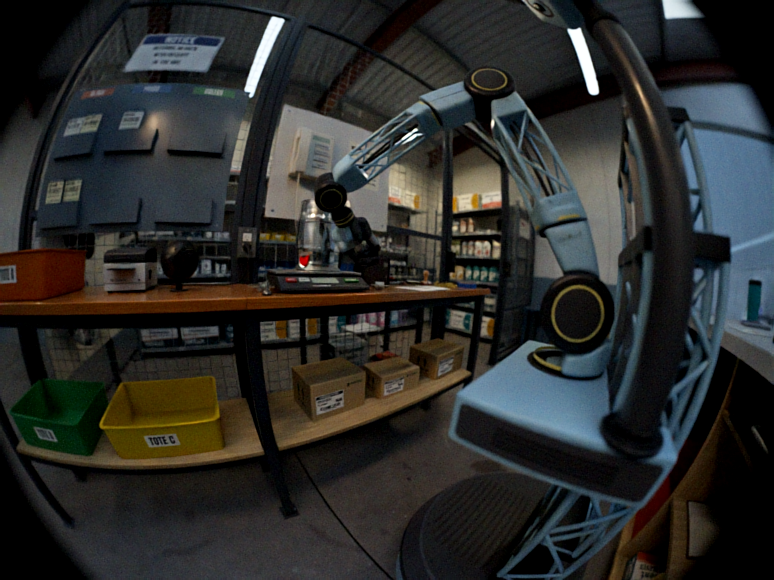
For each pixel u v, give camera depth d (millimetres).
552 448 179
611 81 1361
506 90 332
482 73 345
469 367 1272
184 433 428
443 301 1018
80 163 279
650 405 109
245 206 799
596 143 1946
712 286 87
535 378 307
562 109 2141
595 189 2110
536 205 344
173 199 596
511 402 248
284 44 707
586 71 1046
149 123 457
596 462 137
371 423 838
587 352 285
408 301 883
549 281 2757
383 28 1492
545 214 331
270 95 750
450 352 1210
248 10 509
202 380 685
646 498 72
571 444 164
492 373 336
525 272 2755
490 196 2978
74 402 276
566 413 204
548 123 2434
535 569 205
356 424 774
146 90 386
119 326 316
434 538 386
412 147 479
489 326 3075
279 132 818
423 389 1061
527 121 362
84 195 335
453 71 2241
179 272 486
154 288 520
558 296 315
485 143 1819
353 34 1648
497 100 349
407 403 934
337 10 1275
